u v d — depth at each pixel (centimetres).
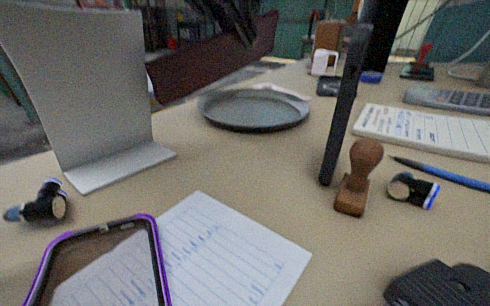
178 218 22.6
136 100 29.9
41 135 231.2
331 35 76.8
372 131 36.8
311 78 67.6
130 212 23.3
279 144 35.2
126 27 25.0
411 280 16.1
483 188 26.8
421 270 16.7
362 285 17.6
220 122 38.4
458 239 21.5
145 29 660.9
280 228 21.9
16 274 18.3
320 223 22.5
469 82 64.0
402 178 24.8
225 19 31.6
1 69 228.2
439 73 73.4
